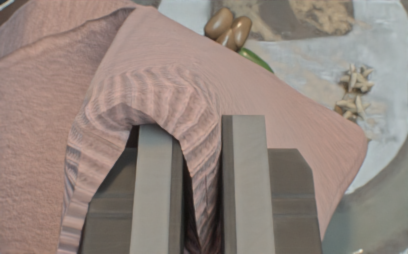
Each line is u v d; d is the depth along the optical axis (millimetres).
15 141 326
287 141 260
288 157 155
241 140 152
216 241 163
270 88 305
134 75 162
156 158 148
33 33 351
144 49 187
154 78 156
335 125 326
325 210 287
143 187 143
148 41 199
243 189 143
